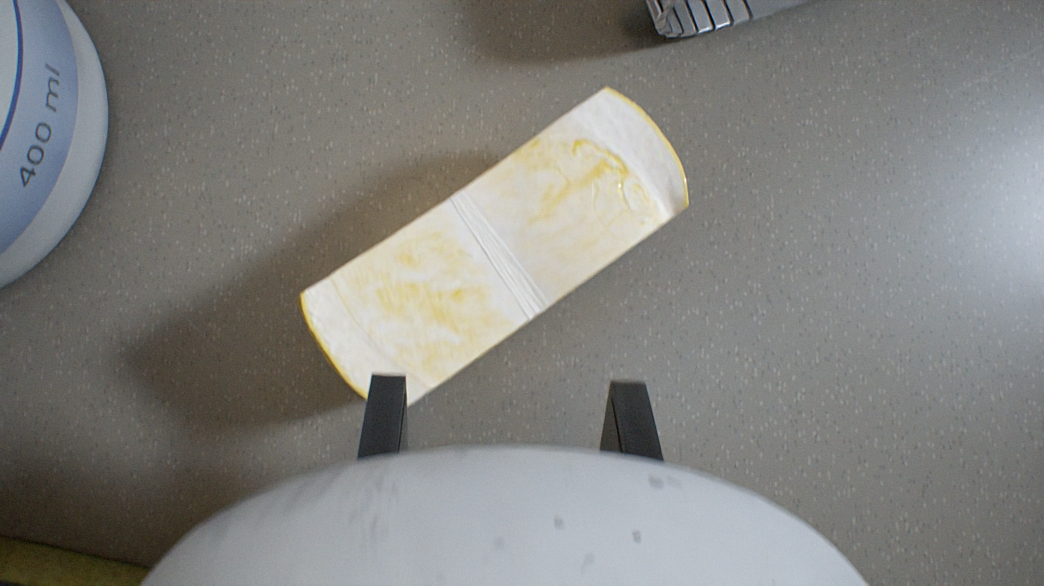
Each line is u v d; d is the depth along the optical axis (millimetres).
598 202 136
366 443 93
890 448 163
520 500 68
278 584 63
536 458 73
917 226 168
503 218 137
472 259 136
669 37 172
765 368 164
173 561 73
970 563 160
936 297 166
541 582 61
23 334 165
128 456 162
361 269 132
